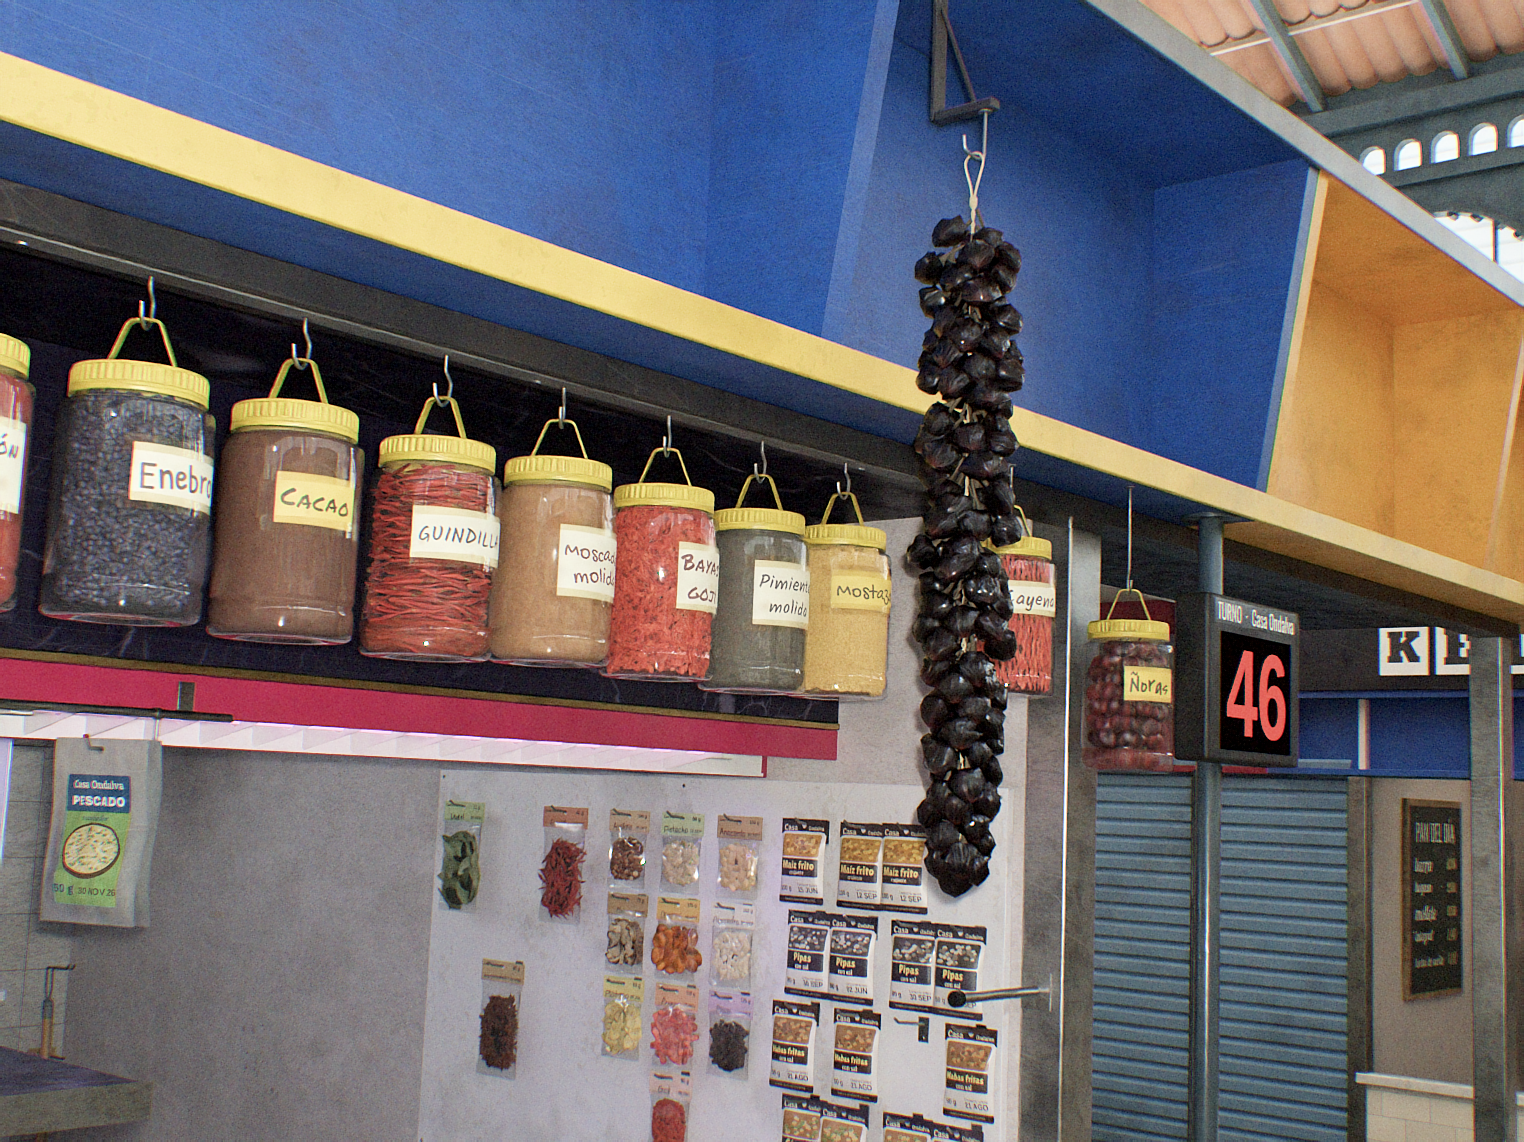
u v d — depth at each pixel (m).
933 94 2.149
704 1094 3.298
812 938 3.124
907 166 2.641
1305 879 7.613
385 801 4.056
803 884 3.111
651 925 3.438
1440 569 3.637
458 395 2.320
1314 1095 7.473
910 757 3.109
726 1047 3.218
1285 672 3.023
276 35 1.810
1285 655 3.027
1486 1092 4.290
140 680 2.184
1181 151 3.038
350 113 1.875
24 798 4.806
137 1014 4.624
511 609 1.962
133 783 2.017
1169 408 3.152
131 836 2.009
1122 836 8.217
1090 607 2.984
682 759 3.078
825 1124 3.029
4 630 2.058
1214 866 2.936
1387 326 4.038
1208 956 2.917
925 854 2.963
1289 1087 7.551
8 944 4.752
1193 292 3.149
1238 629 2.899
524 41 2.069
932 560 2.015
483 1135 3.677
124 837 2.011
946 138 2.723
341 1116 4.021
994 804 1.963
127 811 2.020
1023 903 2.927
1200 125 2.920
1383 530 3.957
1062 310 2.957
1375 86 14.709
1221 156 3.054
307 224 1.628
